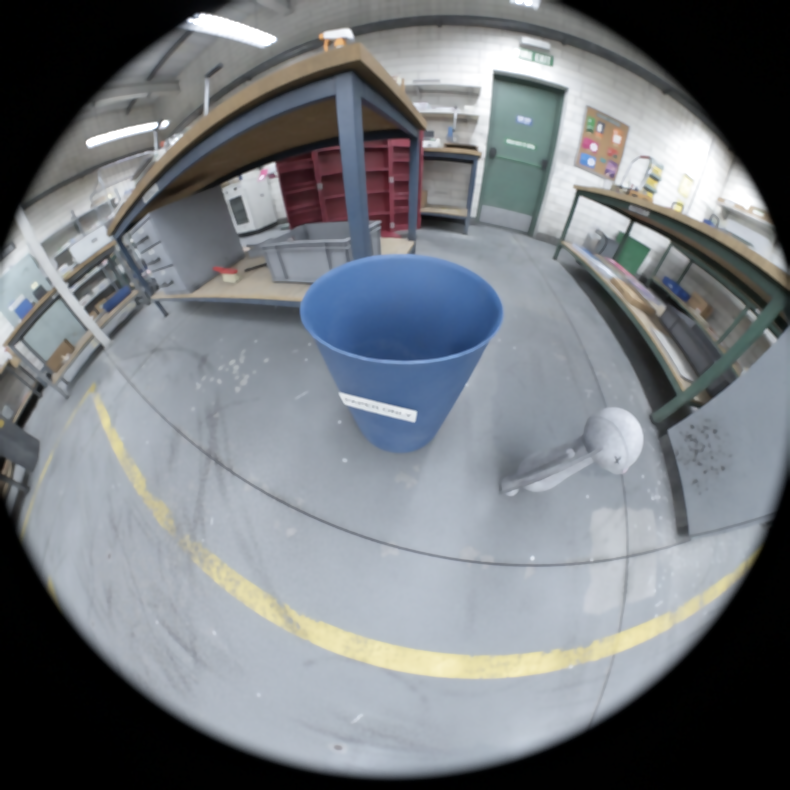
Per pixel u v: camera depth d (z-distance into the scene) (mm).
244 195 2026
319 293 331
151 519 336
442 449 543
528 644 189
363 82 187
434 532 409
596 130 758
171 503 389
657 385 627
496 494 455
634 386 636
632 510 338
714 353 375
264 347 820
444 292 413
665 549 206
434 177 1953
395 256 392
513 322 901
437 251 1496
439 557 370
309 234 816
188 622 173
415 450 544
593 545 315
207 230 772
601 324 935
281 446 548
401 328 533
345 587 326
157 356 831
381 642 238
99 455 410
